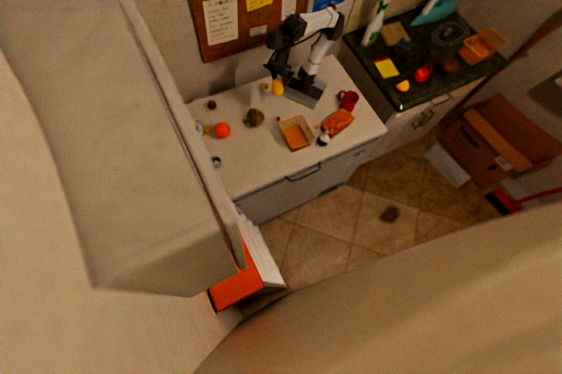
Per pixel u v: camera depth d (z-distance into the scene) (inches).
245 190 56.50
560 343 5.33
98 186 11.28
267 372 7.04
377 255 87.64
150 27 48.51
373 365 4.87
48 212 9.62
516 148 90.11
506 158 85.87
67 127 12.10
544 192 85.46
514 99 87.80
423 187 97.55
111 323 10.36
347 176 85.15
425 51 70.96
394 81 66.81
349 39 71.00
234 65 63.73
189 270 14.77
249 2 52.27
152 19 47.62
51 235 9.23
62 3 14.37
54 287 8.42
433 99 73.27
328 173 72.81
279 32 46.95
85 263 10.30
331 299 14.16
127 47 13.90
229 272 22.33
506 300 5.46
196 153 12.17
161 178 11.60
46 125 12.06
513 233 8.34
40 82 12.76
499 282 5.57
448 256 9.34
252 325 27.69
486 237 9.46
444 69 67.47
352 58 72.85
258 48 62.80
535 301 5.51
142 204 11.15
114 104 12.69
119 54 13.71
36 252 8.36
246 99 64.61
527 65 83.22
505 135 90.96
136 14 14.72
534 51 81.50
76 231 10.66
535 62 81.96
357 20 69.58
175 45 53.15
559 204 10.33
